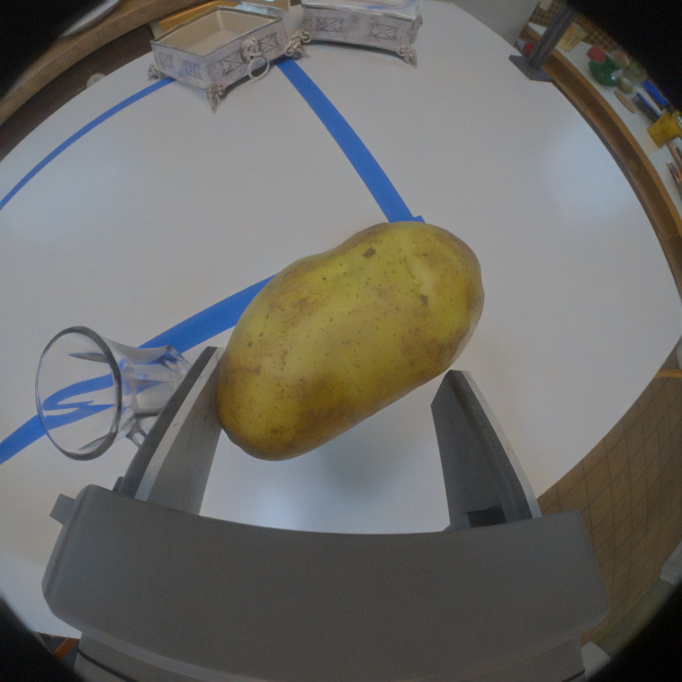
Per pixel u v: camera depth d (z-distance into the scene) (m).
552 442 0.217
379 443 0.211
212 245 0.219
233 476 0.203
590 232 0.243
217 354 0.089
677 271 0.461
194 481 0.069
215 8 0.191
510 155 0.246
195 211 0.221
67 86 0.253
